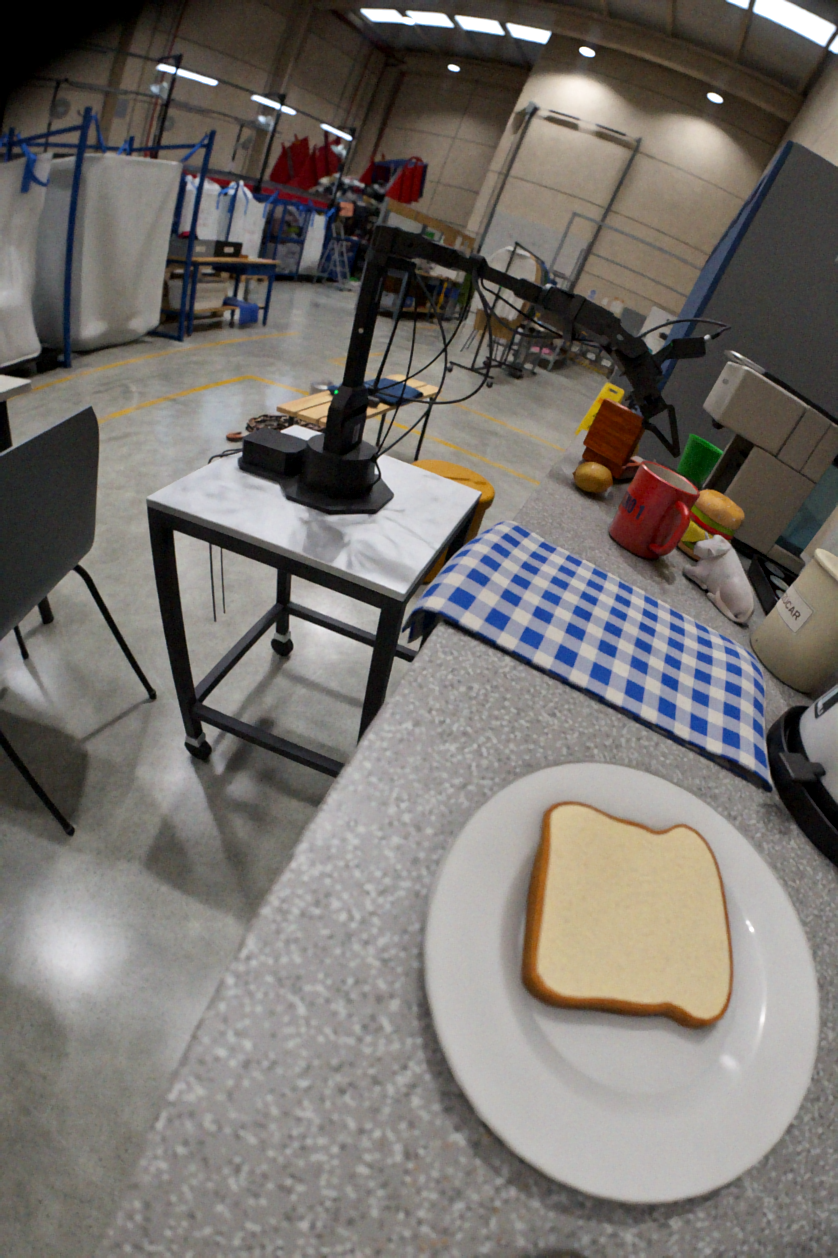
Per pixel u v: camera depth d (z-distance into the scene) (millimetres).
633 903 231
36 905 717
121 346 2749
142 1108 600
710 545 553
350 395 662
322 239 7713
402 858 222
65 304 1889
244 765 1140
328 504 745
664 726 358
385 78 9215
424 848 230
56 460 540
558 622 389
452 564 389
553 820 239
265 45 5116
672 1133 164
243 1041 147
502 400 4619
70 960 695
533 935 202
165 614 770
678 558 621
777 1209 160
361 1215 122
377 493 826
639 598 474
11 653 1003
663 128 7682
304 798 1152
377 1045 166
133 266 2234
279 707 1291
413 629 362
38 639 1071
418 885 217
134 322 2668
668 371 1114
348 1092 150
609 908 224
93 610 1218
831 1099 208
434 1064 169
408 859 223
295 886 194
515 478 3092
